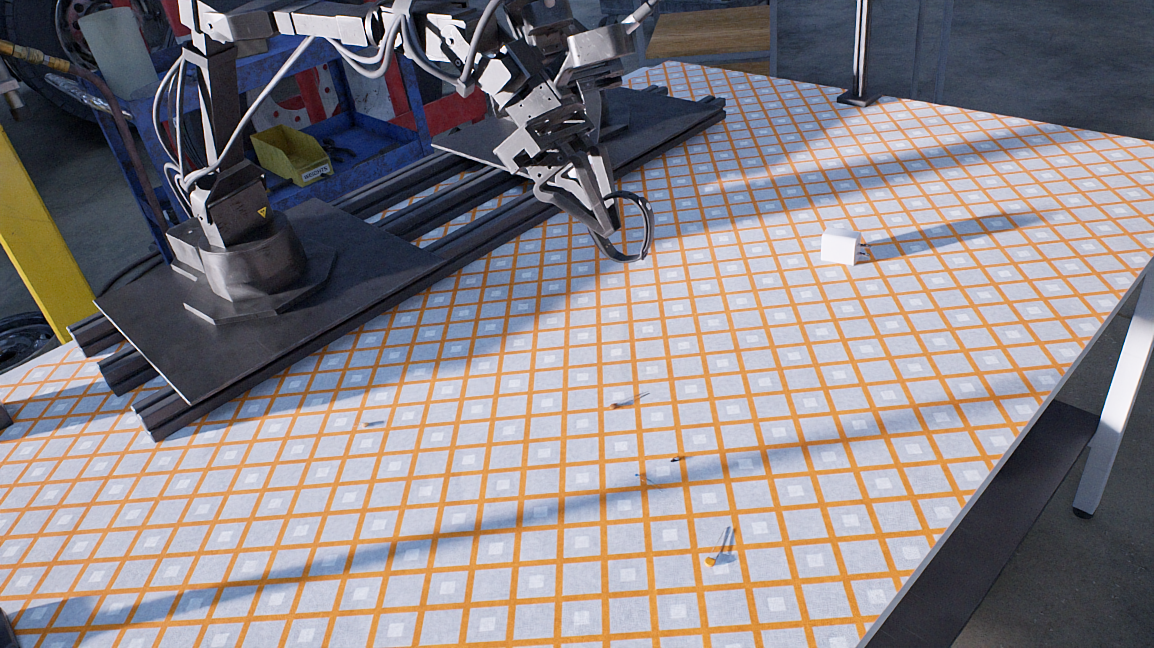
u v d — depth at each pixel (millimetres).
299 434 931
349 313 1046
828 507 737
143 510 862
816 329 955
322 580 751
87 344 1135
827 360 906
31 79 3912
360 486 847
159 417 945
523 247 1219
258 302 1084
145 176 1719
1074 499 1571
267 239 1071
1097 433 1467
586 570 718
